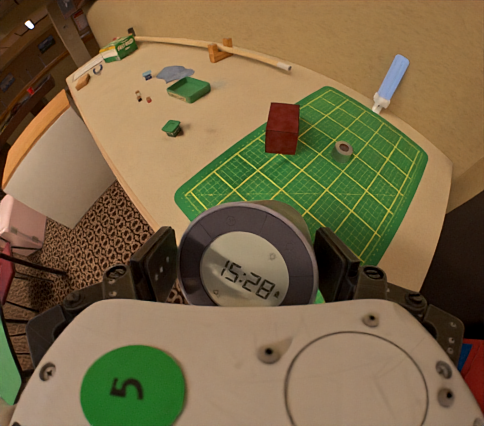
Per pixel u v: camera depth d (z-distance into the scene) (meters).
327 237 0.097
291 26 0.354
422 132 0.334
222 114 0.362
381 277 0.068
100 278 1.099
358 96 0.386
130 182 0.309
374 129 0.335
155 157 0.327
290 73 0.425
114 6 0.599
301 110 0.356
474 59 0.122
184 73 0.445
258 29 0.417
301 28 0.344
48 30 2.425
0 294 0.571
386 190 0.279
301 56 0.419
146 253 0.075
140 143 0.346
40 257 1.156
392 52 0.253
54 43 3.128
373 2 0.187
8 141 1.930
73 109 0.788
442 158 0.312
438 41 0.159
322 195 0.279
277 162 0.305
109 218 1.282
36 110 1.549
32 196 0.794
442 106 0.250
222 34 0.503
